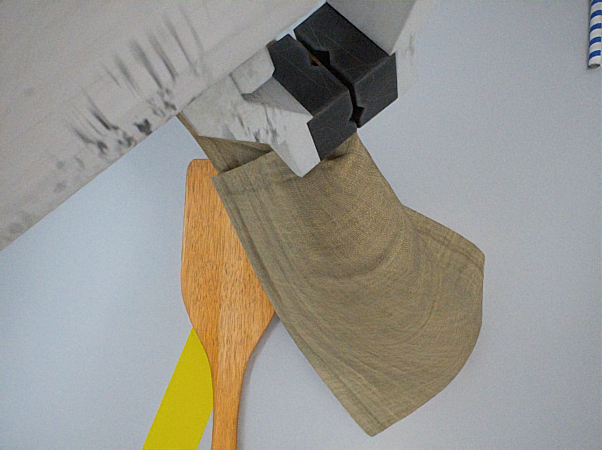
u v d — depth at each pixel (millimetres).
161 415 260
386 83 95
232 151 184
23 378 263
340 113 93
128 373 264
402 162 290
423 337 189
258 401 261
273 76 93
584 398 263
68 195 53
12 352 266
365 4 89
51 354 266
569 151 292
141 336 268
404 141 293
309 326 223
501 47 306
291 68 92
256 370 265
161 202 284
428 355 206
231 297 265
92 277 275
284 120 82
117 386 263
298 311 219
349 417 260
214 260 271
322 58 95
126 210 283
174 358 266
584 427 260
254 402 261
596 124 296
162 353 266
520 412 261
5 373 264
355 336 200
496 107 298
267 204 169
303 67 92
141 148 291
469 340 226
